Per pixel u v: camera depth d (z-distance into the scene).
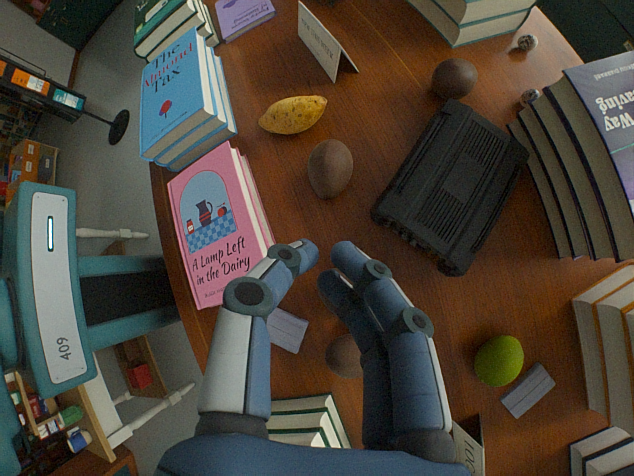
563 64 0.191
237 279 0.073
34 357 0.142
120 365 1.267
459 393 0.241
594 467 0.129
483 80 0.238
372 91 0.288
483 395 0.230
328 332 0.299
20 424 0.102
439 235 0.214
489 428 0.221
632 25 0.311
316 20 0.247
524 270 0.224
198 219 0.300
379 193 0.285
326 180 0.253
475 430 0.227
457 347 0.248
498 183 0.193
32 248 0.163
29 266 0.158
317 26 0.254
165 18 0.272
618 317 0.130
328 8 0.309
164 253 0.391
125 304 0.436
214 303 0.289
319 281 0.111
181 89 0.277
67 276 0.202
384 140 0.283
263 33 0.347
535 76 0.210
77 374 0.181
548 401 0.195
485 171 0.199
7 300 0.143
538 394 0.195
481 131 0.199
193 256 0.301
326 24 0.310
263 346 0.058
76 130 2.108
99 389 0.733
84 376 0.189
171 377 1.373
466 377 0.240
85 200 1.838
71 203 0.219
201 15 0.318
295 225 0.316
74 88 2.372
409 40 0.269
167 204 0.392
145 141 0.295
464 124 0.204
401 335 0.068
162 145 0.305
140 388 1.032
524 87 0.217
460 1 0.180
